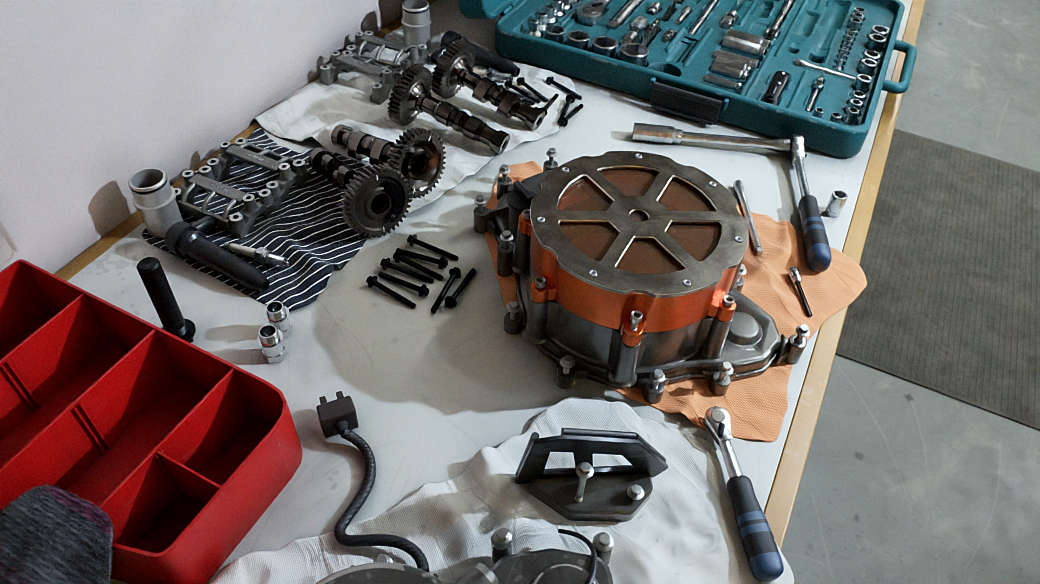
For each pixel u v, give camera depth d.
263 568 0.567
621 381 0.681
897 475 1.681
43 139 0.717
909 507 1.626
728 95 0.987
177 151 0.881
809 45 1.124
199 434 0.604
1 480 0.546
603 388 0.706
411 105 0.953
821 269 0.813
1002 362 1.917
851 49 1.122
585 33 1.076
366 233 0.818
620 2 1.195
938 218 2.313
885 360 1.908
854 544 1.563
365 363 0.716
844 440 1.741
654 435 0.667
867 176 0.951
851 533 1.580
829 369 0.732
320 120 0.982
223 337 0.731
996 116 2.750
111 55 0.752
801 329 0.704
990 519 1.611
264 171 0.909
